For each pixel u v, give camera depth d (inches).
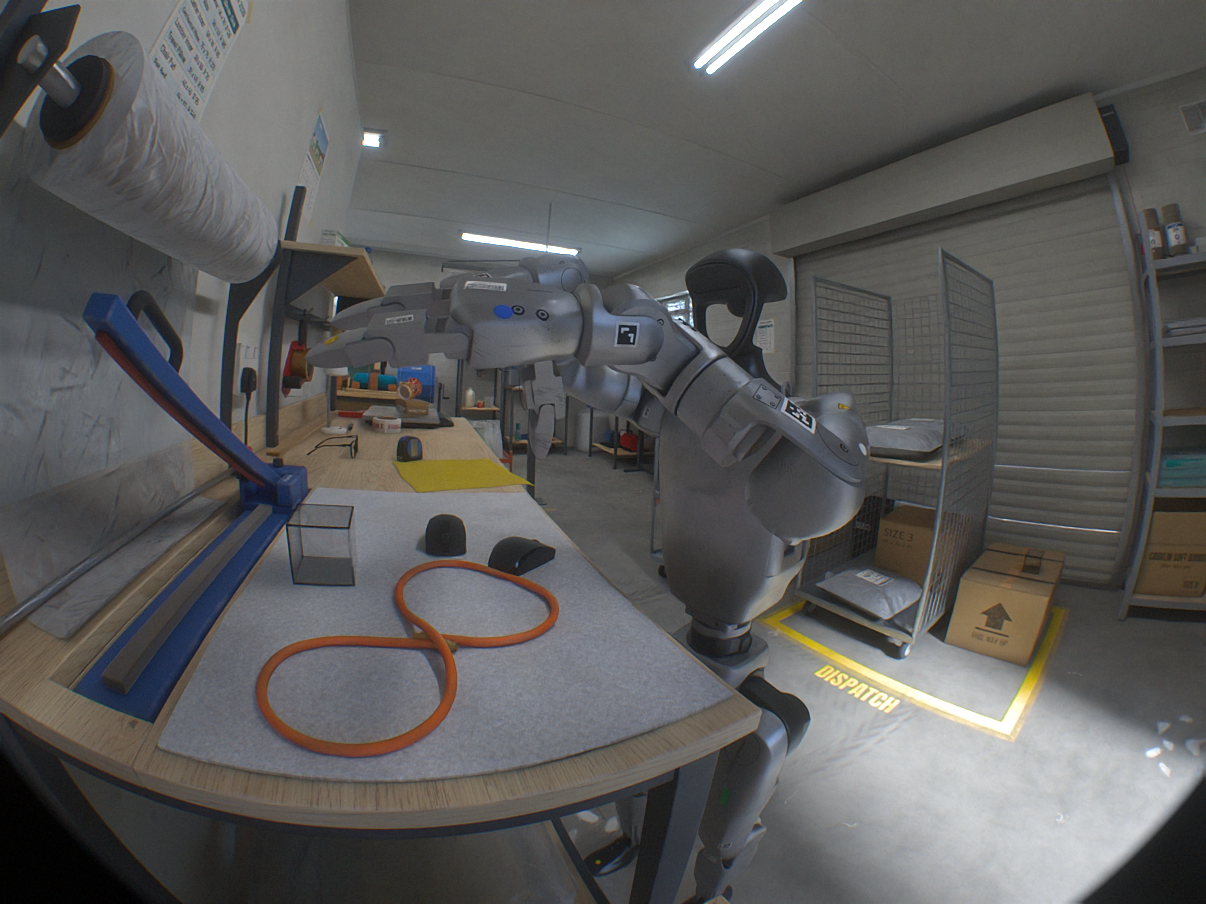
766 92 77.71
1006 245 69.95
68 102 4.69
